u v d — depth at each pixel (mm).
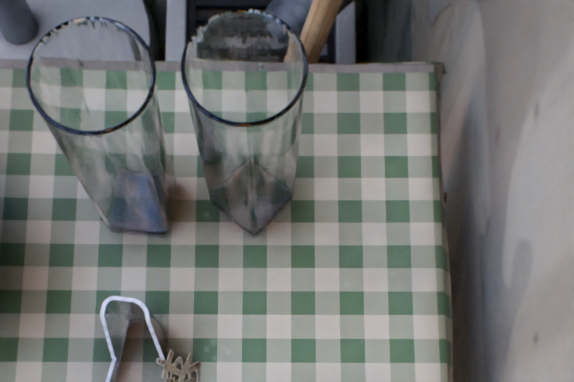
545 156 488
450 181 742
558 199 465
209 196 589
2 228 583
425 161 596
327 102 607
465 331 680
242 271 576
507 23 571
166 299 571
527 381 517
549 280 478
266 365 561
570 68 450
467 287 671
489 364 603
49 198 588
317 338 565
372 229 584
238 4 1374
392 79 611
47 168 594
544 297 486
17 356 562
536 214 502
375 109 606
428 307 571
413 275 576
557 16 473
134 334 566
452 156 735
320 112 605
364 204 588
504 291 568
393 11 1100
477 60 652
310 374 560
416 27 923
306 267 577
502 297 573
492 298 596
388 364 561
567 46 456
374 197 590
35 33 1365
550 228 477
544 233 487
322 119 604
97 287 573
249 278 575
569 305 446
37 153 596
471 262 658
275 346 564
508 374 558
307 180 593
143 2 1420
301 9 1162
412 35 949
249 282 575
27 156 596
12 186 590
